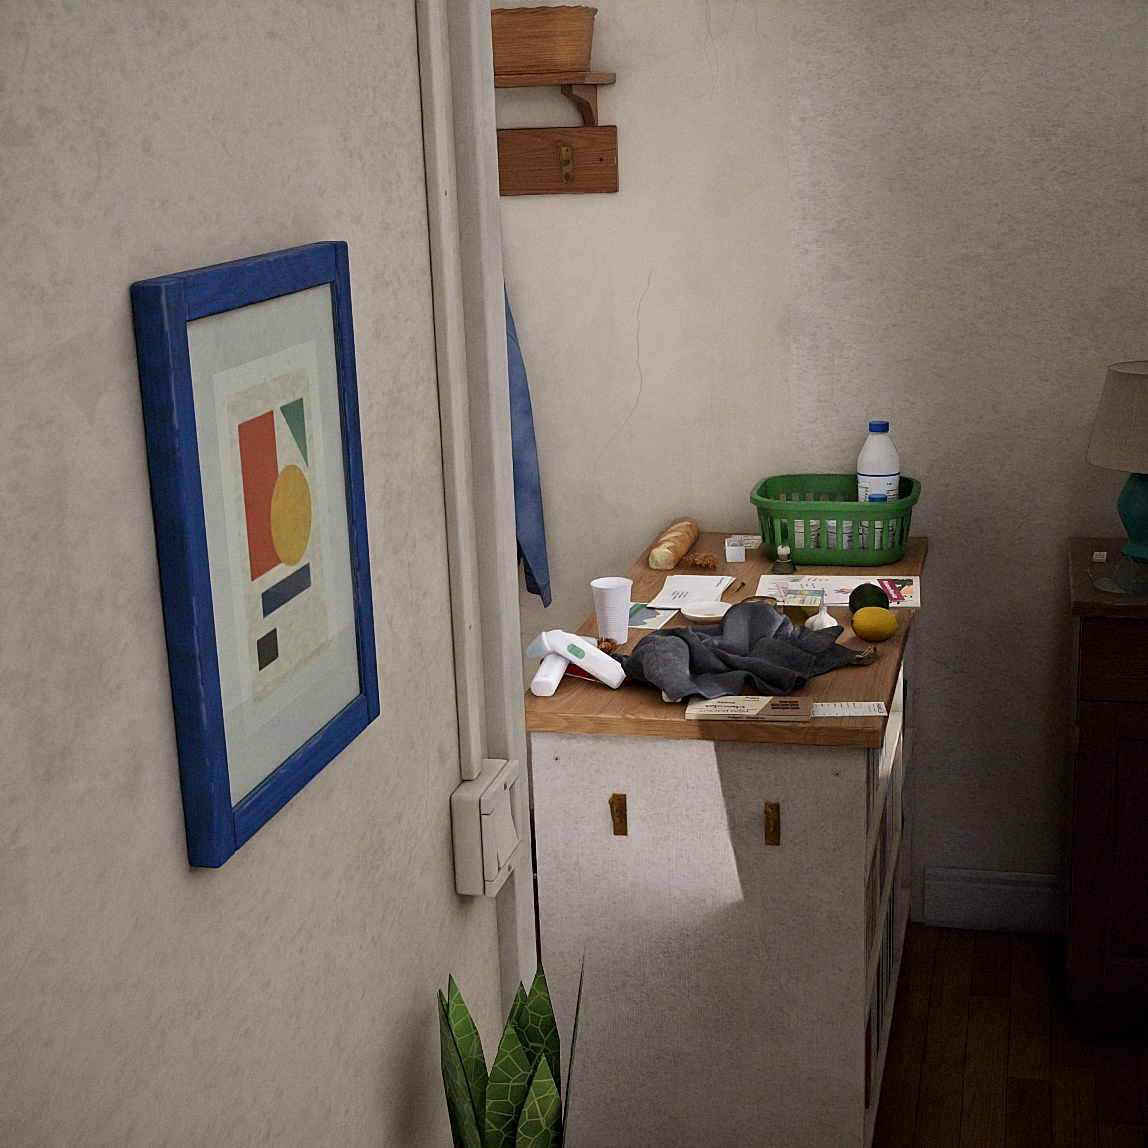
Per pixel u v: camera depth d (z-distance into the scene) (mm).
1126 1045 3269
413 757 1249
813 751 2561
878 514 3305
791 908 2633
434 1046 1312
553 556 3774
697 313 3563
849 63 3367
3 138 733
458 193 1310
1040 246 3368
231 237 944
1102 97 3274
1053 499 3486
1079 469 3458
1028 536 3517
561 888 2719
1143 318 3357
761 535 3416
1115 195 3312
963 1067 3217
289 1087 1050
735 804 2612
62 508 785
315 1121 1091
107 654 828
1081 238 3347
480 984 1421
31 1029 772
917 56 3334
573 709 2629
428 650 1275
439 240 1249
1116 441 3184
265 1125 1018
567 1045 2788
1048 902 3688
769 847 2616
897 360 3490
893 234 3429
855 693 2650
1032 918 3706
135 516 850
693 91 3451
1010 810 3672
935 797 3705
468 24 1276
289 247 1018
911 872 3740
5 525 742
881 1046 3126
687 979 2706
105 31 811
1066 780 3627
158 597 875
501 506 1410
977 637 3595
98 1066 830
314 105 1047
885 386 3509
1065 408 3435
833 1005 2658
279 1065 1035
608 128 3490
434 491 1278
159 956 886
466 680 1333
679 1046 2740
